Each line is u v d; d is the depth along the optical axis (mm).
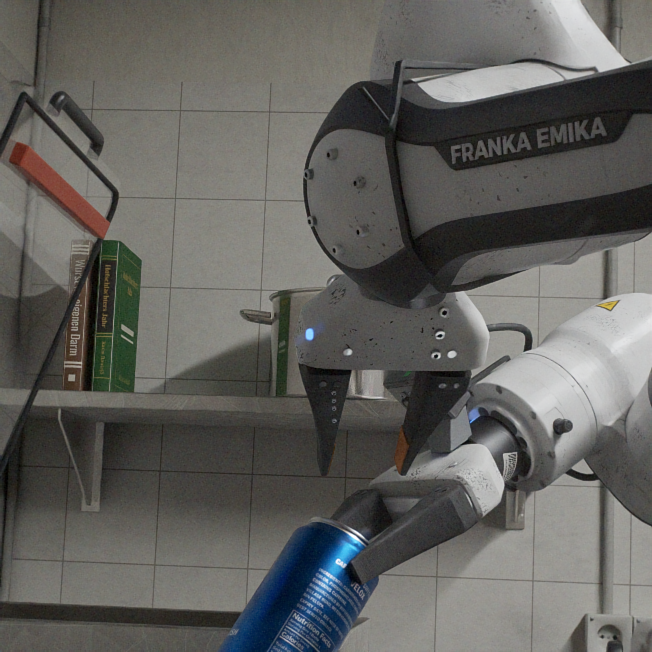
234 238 2566
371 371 2253
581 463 2462
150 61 2624
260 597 976
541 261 719
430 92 674
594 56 722
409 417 950
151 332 2554
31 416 2477
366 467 2491
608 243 734
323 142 687
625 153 567
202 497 2507
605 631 2389
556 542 2447
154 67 2621
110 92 2622
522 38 730
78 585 2504
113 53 2632
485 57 748
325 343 878
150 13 2636
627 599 2425
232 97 2602
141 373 2546
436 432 1075
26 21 2573
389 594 2458
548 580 2440
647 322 1144
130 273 2440
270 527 2490
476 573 2451
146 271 2570
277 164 2578
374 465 2490
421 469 1060
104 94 2622
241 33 2617
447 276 676
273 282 2549
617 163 570
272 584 978
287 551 994
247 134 2590
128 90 2619
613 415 1113
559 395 1083
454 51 750
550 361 1102
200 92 2608
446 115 634
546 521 2453
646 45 2553
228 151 2588
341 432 2503
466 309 885
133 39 2632
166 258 2571
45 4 2634
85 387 2359
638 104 557
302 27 2609
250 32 2616
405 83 679
